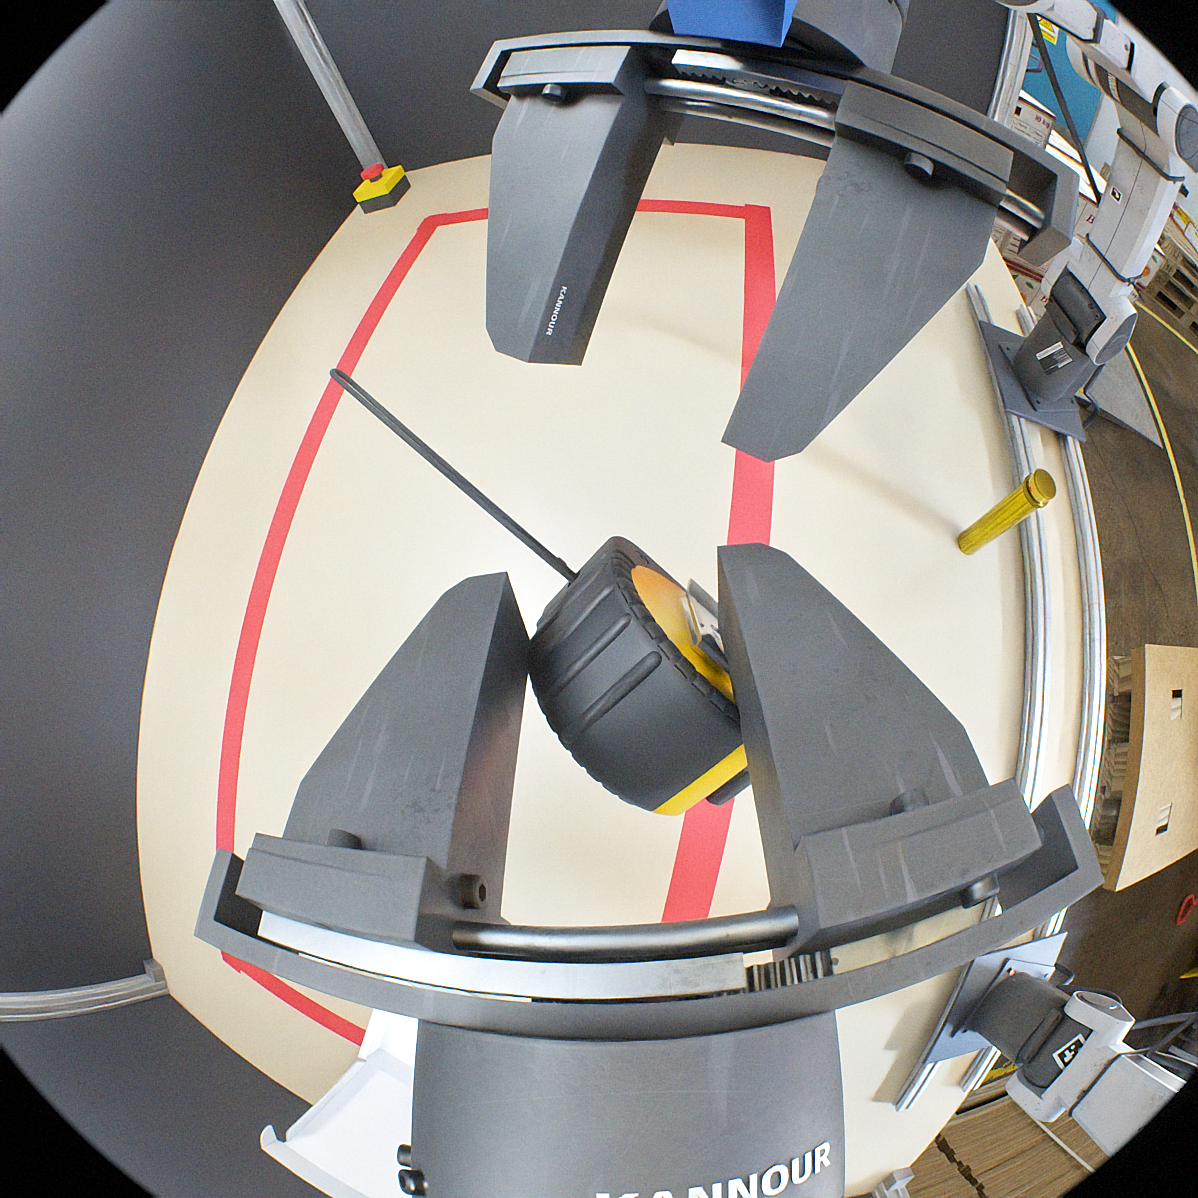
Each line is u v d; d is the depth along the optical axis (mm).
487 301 106
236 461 498
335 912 50
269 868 55
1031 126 419
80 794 297
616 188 93
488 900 73
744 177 528
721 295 462
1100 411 1100
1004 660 330
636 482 414
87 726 331
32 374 198
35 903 150
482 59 423
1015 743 310
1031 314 396
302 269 588
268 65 274
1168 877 600
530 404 449
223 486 491
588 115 77
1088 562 320
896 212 62
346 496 452
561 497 419
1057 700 310
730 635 107
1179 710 594
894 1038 246
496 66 78
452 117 540
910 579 362
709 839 332
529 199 92
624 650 106
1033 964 215
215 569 458
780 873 66
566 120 80
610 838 341
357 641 409
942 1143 378
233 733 402
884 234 65
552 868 339
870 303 72
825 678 80
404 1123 206
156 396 403
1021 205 50
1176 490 984
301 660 412
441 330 497
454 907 61
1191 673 602
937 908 51
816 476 396
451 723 84
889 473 388
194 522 486
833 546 378
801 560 379
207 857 367
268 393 522
